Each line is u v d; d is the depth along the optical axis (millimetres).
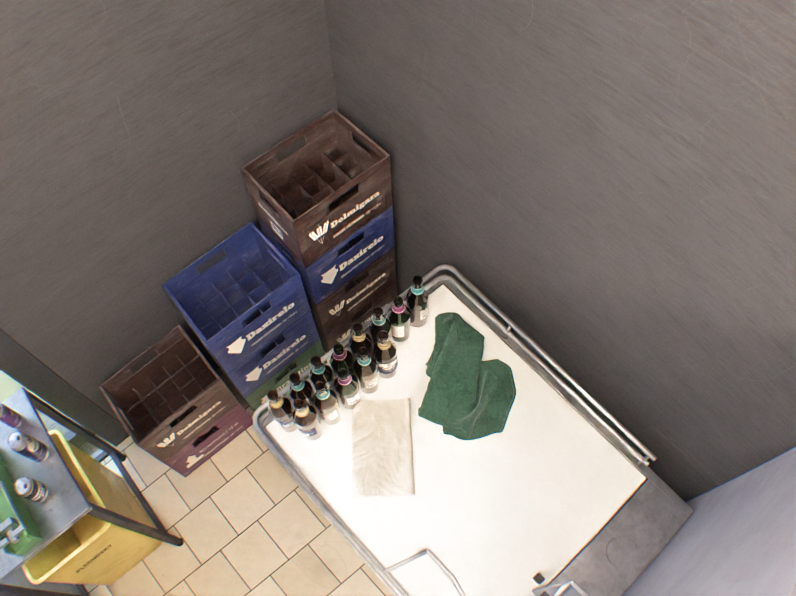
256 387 2530
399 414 1859
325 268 2271
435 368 1876
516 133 1519
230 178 2087
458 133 1724
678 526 1697
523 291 2011
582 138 1341
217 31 1619
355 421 1856
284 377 2661
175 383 2483
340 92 2133
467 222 2017
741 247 1157
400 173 2174
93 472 2227
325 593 2423
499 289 2138
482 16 1331
